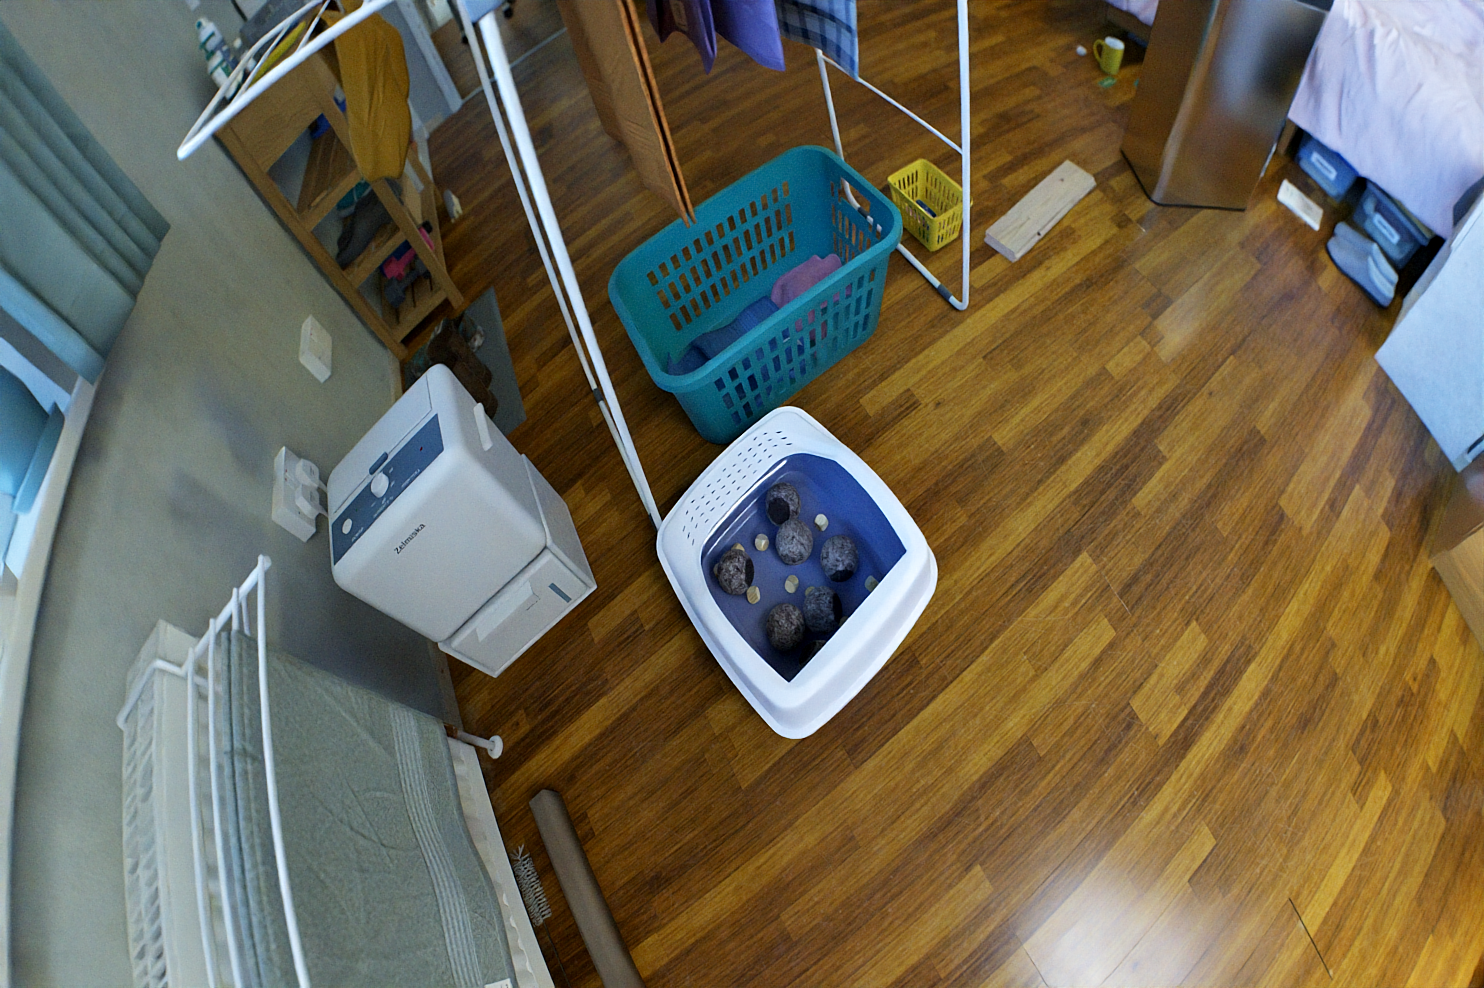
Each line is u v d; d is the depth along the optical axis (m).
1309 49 0.816
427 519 0.702
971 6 1.820
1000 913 0.826
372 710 0.490
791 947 0.855
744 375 1.041
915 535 0.844
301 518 0.759
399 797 0.475
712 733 0.995
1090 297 1.212
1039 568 1.011
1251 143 1.079
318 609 0.763
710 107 1.717
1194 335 1.141
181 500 0.504
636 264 1.102
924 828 0.891
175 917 0.245
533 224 0.960
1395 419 0.984
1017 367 1.167
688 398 1.014
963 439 1.124
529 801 0.918
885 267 1.074
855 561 1.008
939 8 1.830
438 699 1.037
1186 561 0.968
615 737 1.016
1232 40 0.864
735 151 1.587
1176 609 0.942
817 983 0.829
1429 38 0.791
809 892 0.882
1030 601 0.993
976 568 1.029
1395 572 0.867
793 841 0.914
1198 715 0.871
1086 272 1.240
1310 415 1.027
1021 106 1.517
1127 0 1.432
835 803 0.926
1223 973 0.714
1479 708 0.717
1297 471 0.988
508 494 0.808
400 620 0.782
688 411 1.075
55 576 0.266
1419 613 0.825
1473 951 0.560
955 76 1.614
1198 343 1.132
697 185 1.548
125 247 0.331
